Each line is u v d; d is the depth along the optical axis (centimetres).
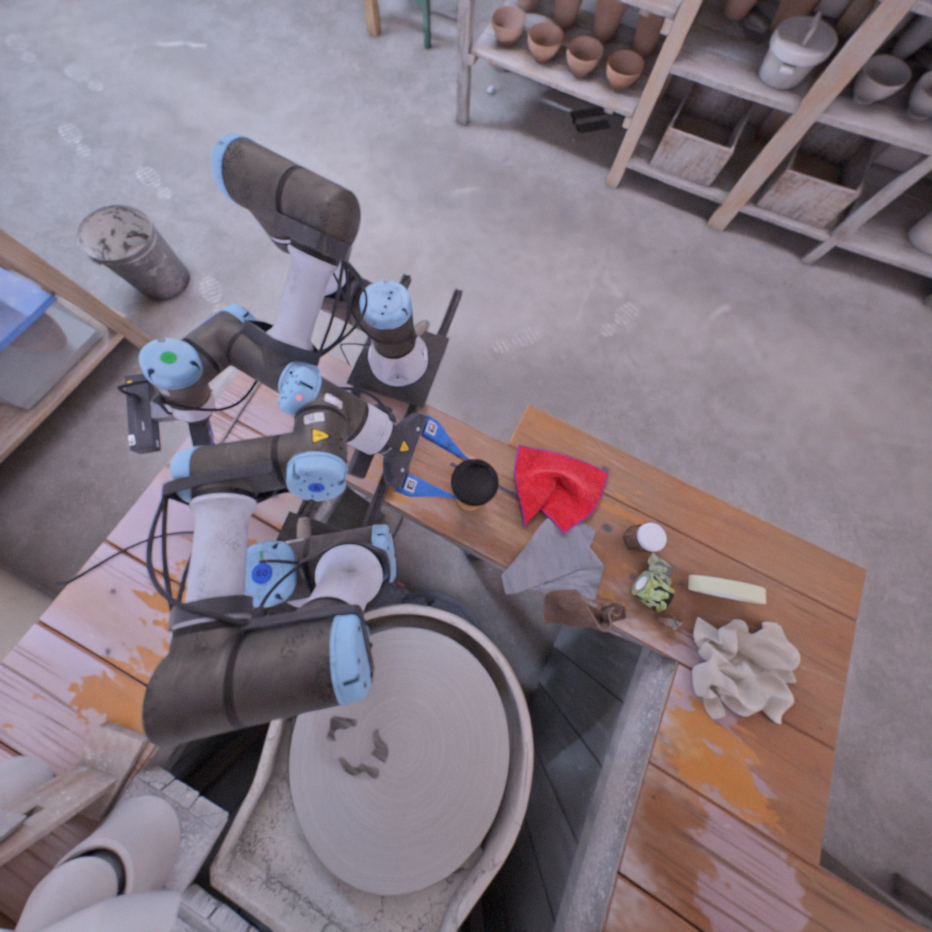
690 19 141.6
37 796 57.0
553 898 75.7
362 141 205.5
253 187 45.3
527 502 77.9
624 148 183.0
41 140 197.6
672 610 74.8
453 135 208.6
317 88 215.4
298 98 212.8
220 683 31.0
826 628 74.6
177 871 61.3
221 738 96.8
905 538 152.6
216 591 35.6
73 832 63.2
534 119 213.6
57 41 217.0
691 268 187.5
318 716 70.7
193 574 36.2
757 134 194.9
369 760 69.0
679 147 175.4
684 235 193.2
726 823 65.6
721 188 183.8
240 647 32.9
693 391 168.5
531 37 175.8
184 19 226.1
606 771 76.6
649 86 160.7
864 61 133.0
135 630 71.3
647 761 67.6
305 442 41.3
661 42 184.2
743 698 68.8
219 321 53.6
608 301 180.7
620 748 75.3
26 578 140.0
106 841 56.3
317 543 56.1
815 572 77.5
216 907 61.9
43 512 146.6
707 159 174.4
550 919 74.0
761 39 157.3
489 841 69.0
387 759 69.1
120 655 70.1
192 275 178.6
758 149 194.3
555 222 193.4
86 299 136.4
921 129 144.6
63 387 144.0
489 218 193.0
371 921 65.5
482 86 219.8
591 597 74.8
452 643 74.8
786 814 66.2
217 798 92.3
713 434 163.0
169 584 37.2
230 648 32.9
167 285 168.4
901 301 184.4
